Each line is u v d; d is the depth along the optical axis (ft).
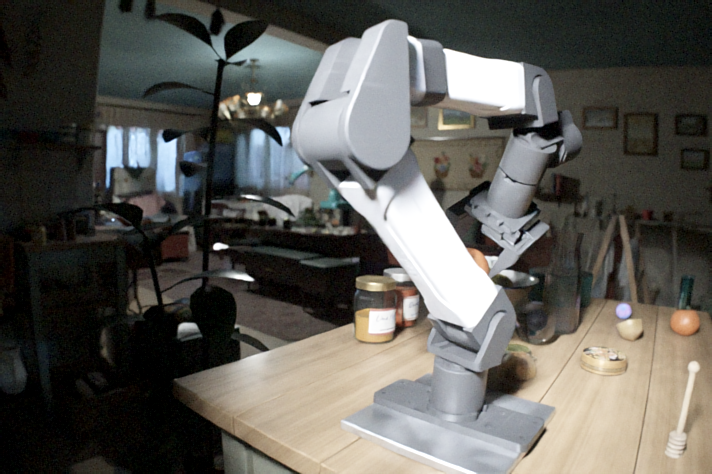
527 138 1.636
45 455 4.606
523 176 1.693
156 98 21.450
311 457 1.413
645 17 8.778
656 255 12.733
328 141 1.156
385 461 1.398
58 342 6.913
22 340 6.233
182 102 22.788
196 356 6.384
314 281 11.770
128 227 7.699
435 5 9.857
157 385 3.063
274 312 11.922
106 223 8.702
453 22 10.877
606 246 6.792
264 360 2.270
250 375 2.069
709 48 9.735
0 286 4.611
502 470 1.263
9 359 4.329
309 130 1.227
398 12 10.457
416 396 1.746
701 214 11.755
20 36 5.911
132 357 7.397
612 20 9.336
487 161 16.259
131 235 3.214
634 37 10.145
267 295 13.780
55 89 6.535
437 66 1.294
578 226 14.345
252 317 11.360
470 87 1.398
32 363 6.527
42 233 5.260
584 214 13.255
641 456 1.312
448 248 1.406
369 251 17.123
